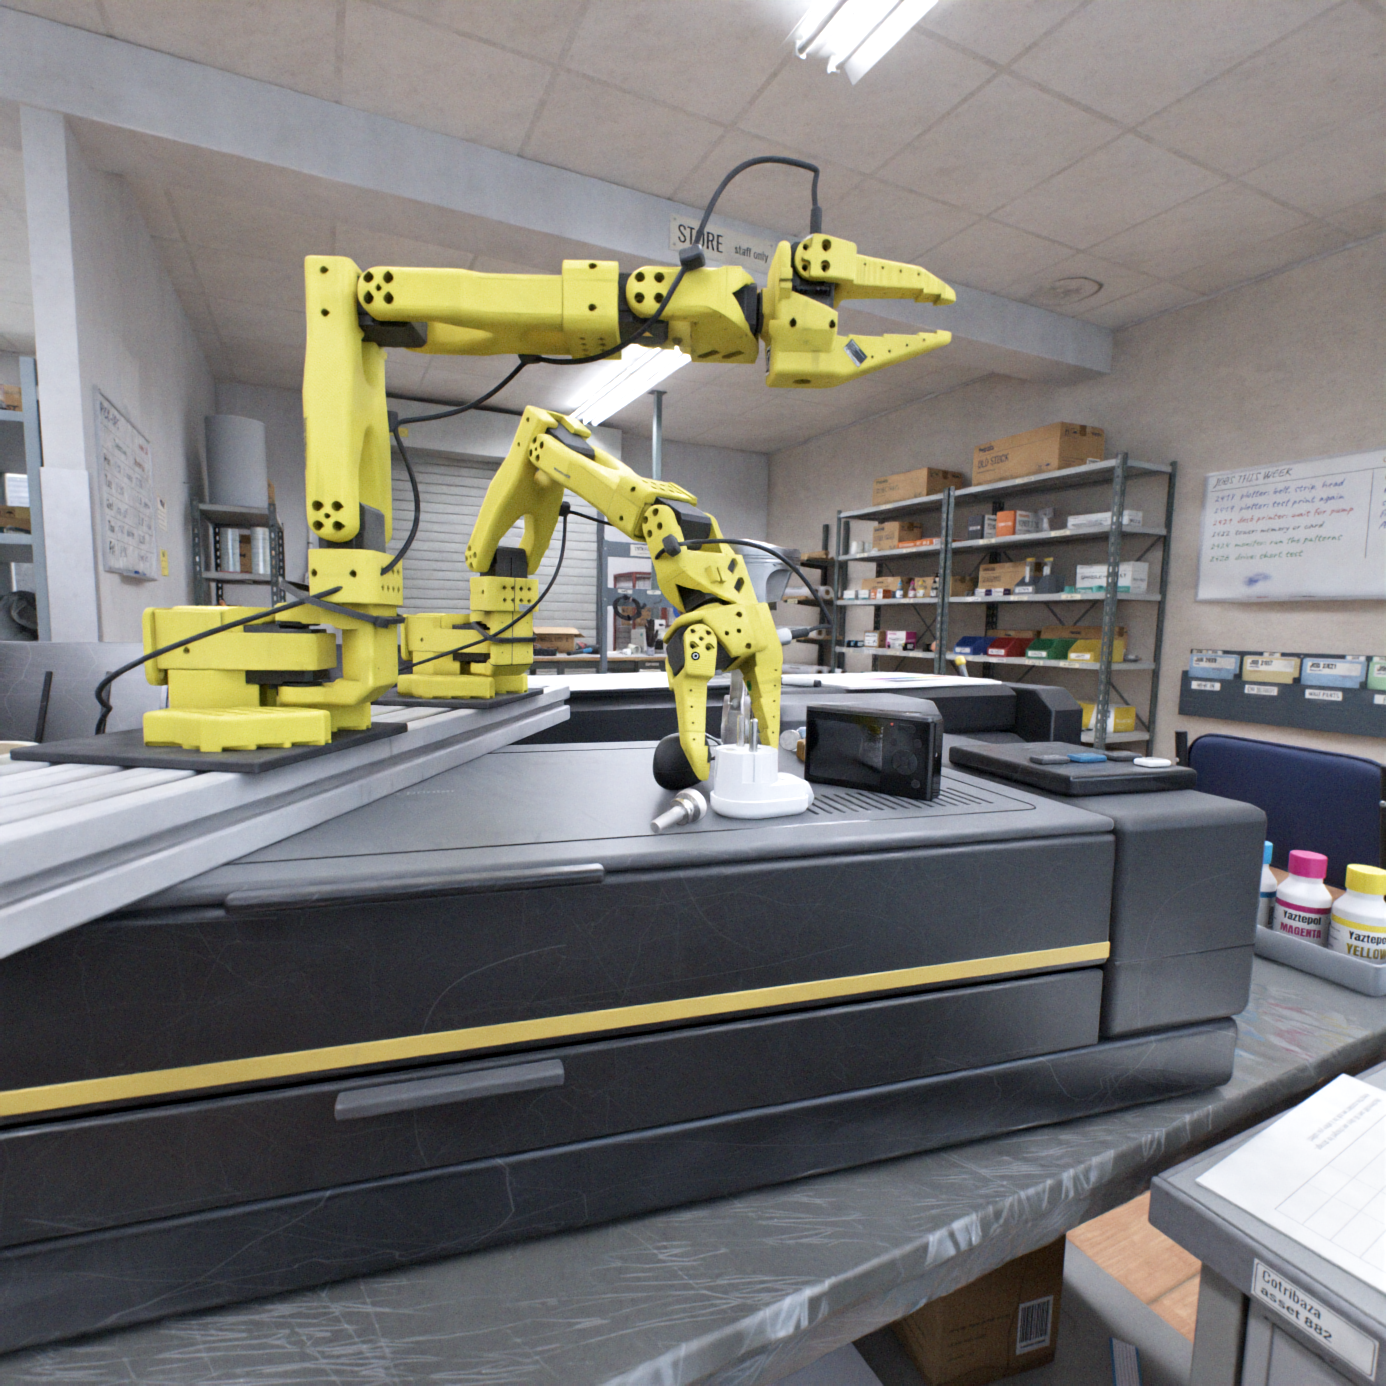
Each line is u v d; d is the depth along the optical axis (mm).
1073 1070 461
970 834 417
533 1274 360
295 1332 328
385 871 331
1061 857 436
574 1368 315
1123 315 3923
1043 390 4511
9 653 754
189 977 309
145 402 3060
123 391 2708
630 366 4532
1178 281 3531
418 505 423
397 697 623
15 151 2686
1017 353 3850
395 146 2486
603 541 3315
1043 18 2023
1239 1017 611
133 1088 306
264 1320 334
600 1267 364
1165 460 3876
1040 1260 832
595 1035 364
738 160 2666
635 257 2905
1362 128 2441
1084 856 441
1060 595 3935
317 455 372
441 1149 345
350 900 313
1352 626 3194
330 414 370
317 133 2386
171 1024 309
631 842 380
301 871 329
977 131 2488
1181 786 521
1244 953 489
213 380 5193
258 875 323
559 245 2822
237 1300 333
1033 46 2119
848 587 6224
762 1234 385
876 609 5850
